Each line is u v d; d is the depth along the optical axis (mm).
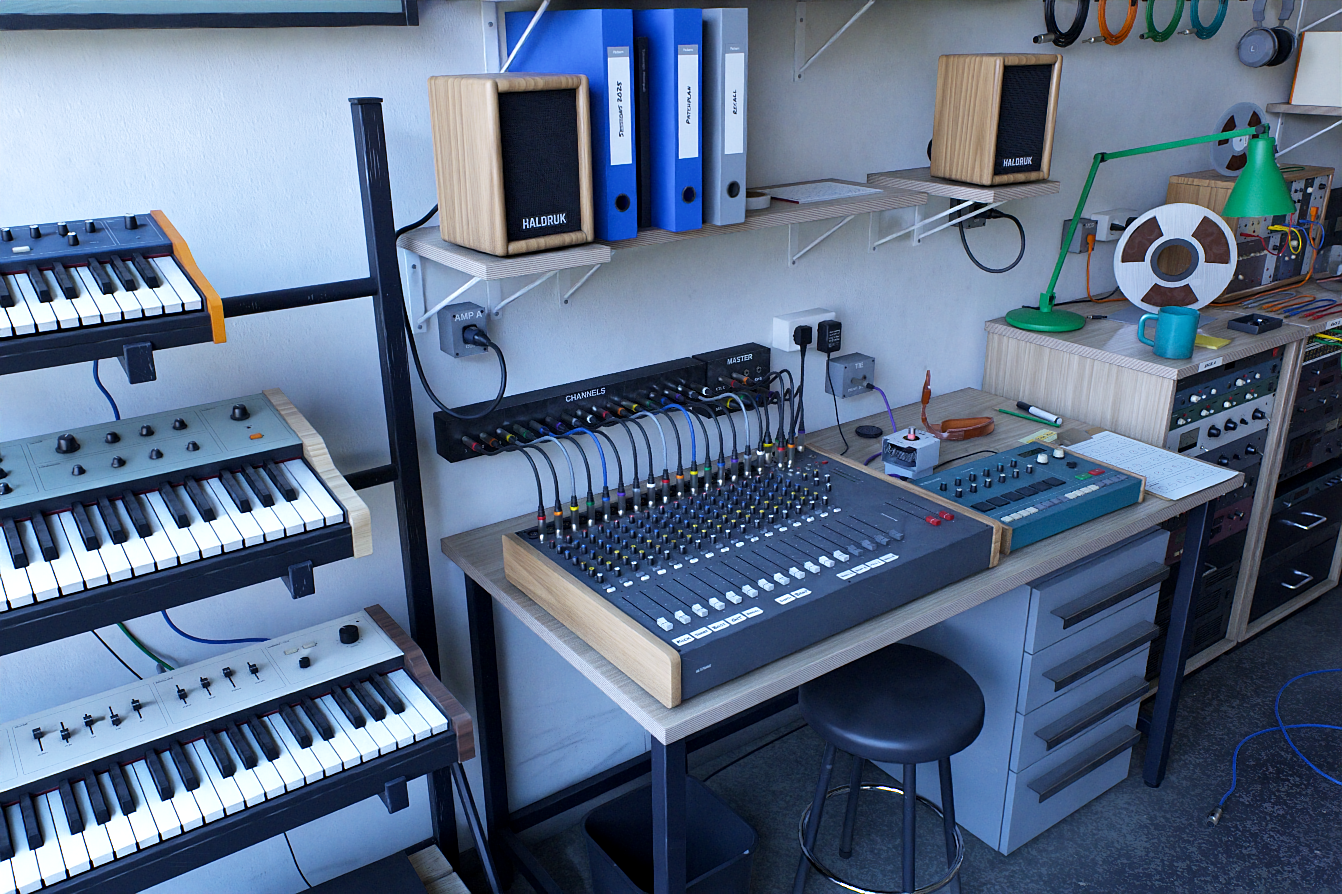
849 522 1763
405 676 1509
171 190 1509
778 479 1911
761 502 1840
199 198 1533
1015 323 2560
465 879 2183
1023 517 1845
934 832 2293
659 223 1697
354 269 1693
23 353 1085
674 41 1569
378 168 1549
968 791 2241
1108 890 2136
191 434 1392
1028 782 2159
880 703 1841
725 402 2114
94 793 1269
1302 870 2181
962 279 2547
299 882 1967
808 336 2216
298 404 1704
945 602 1678
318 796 1317
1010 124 2030
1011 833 2181
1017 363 2575
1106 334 2497
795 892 2015
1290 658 2895
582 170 1527
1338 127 3373
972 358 2656
